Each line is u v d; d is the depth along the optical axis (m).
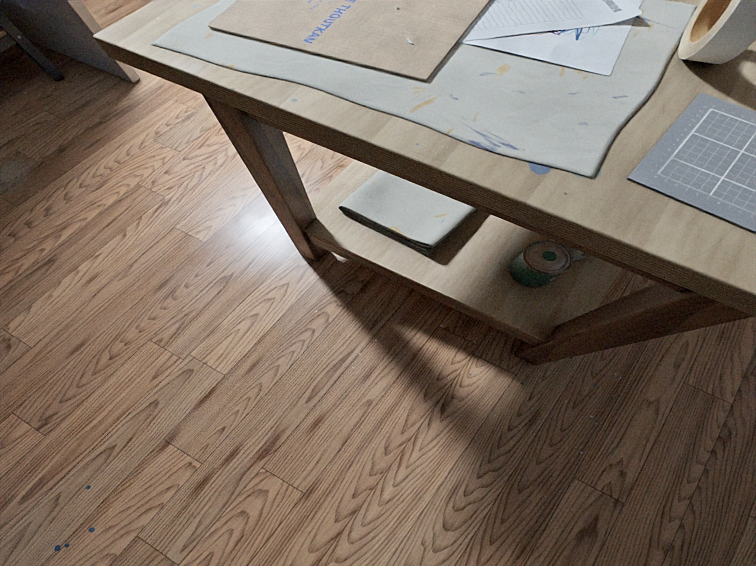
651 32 0.474
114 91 1.631
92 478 1.016
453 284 0.981
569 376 1.118
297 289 1.241
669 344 1.154
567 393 1.098
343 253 1.071
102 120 1.560
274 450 1.042
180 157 1.474
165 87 1.637
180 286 1.248
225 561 0.937
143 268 1.277
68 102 1.606
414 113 0.418
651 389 1.100
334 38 0.467
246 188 1.409
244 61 0.456
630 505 0.979
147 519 0.975
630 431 1.054
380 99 0.427
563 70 0.446
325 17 0.485
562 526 0.962
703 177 0.378
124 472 1.021
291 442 1.051
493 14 0.489
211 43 0.471
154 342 1.171
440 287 0.978
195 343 1.169
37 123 1.557
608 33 0.473
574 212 0.365
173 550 0.947
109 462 1.032
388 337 1.172
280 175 0.800
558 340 0.840
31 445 1.051
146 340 1.174
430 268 1.001
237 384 1.117
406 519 0.972
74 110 1.586
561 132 0.406
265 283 1.250
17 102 1.609
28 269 1.279
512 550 0.941
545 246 0.907
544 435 1.052
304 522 0.971
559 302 0.958
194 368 1.137
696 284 0.354
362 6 0.494
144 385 1.117
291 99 0.431
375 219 1.019
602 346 0.749
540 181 0.380
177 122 1.551
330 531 0.962
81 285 1.252
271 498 0.994
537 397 1.094
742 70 0.446
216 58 0.459
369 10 0.490
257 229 1.335
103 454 1.040
